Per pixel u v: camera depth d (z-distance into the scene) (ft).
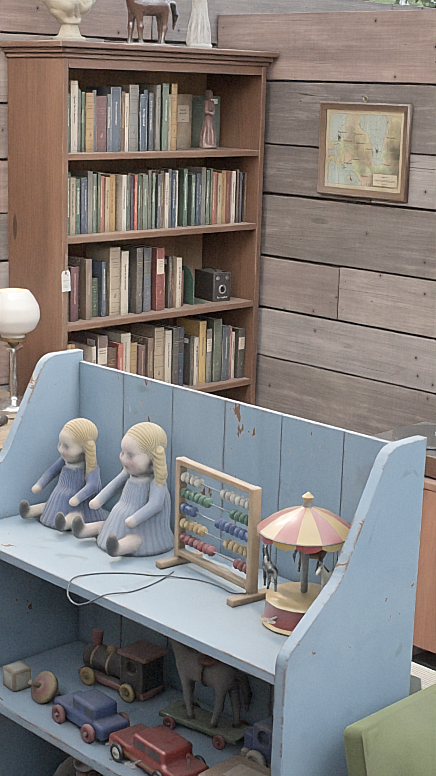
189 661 7.414
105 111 13.669
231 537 7.486
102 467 8.252
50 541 7.687
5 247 14.033
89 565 7.323
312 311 15.148
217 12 15.558
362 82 14.246
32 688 7.857
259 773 6.651
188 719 7.480
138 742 7.013
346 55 14.265
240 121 15.282
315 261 15.022
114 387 8.054
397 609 6.511
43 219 13.528
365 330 14.624
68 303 13.816
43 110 13.276
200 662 7.349
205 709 7.779
